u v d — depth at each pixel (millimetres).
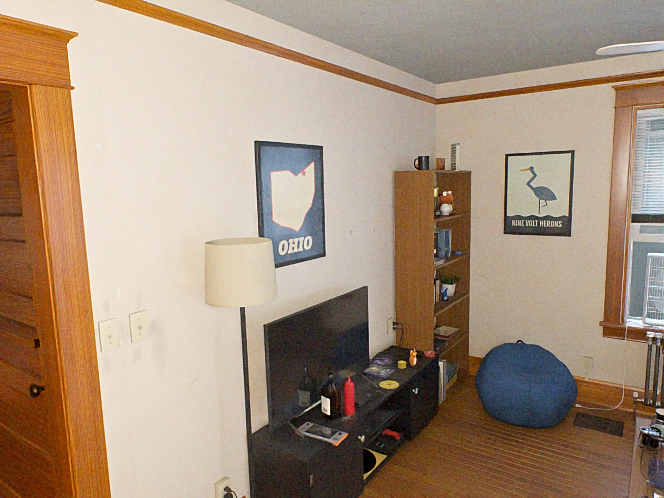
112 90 1681
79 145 1597
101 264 1684
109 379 1734
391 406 2978
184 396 2020
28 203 1555
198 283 2047
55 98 1508
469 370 4153
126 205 1750
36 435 2107
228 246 1797
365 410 2509
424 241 3352
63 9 1530
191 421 2059
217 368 2165
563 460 2889
